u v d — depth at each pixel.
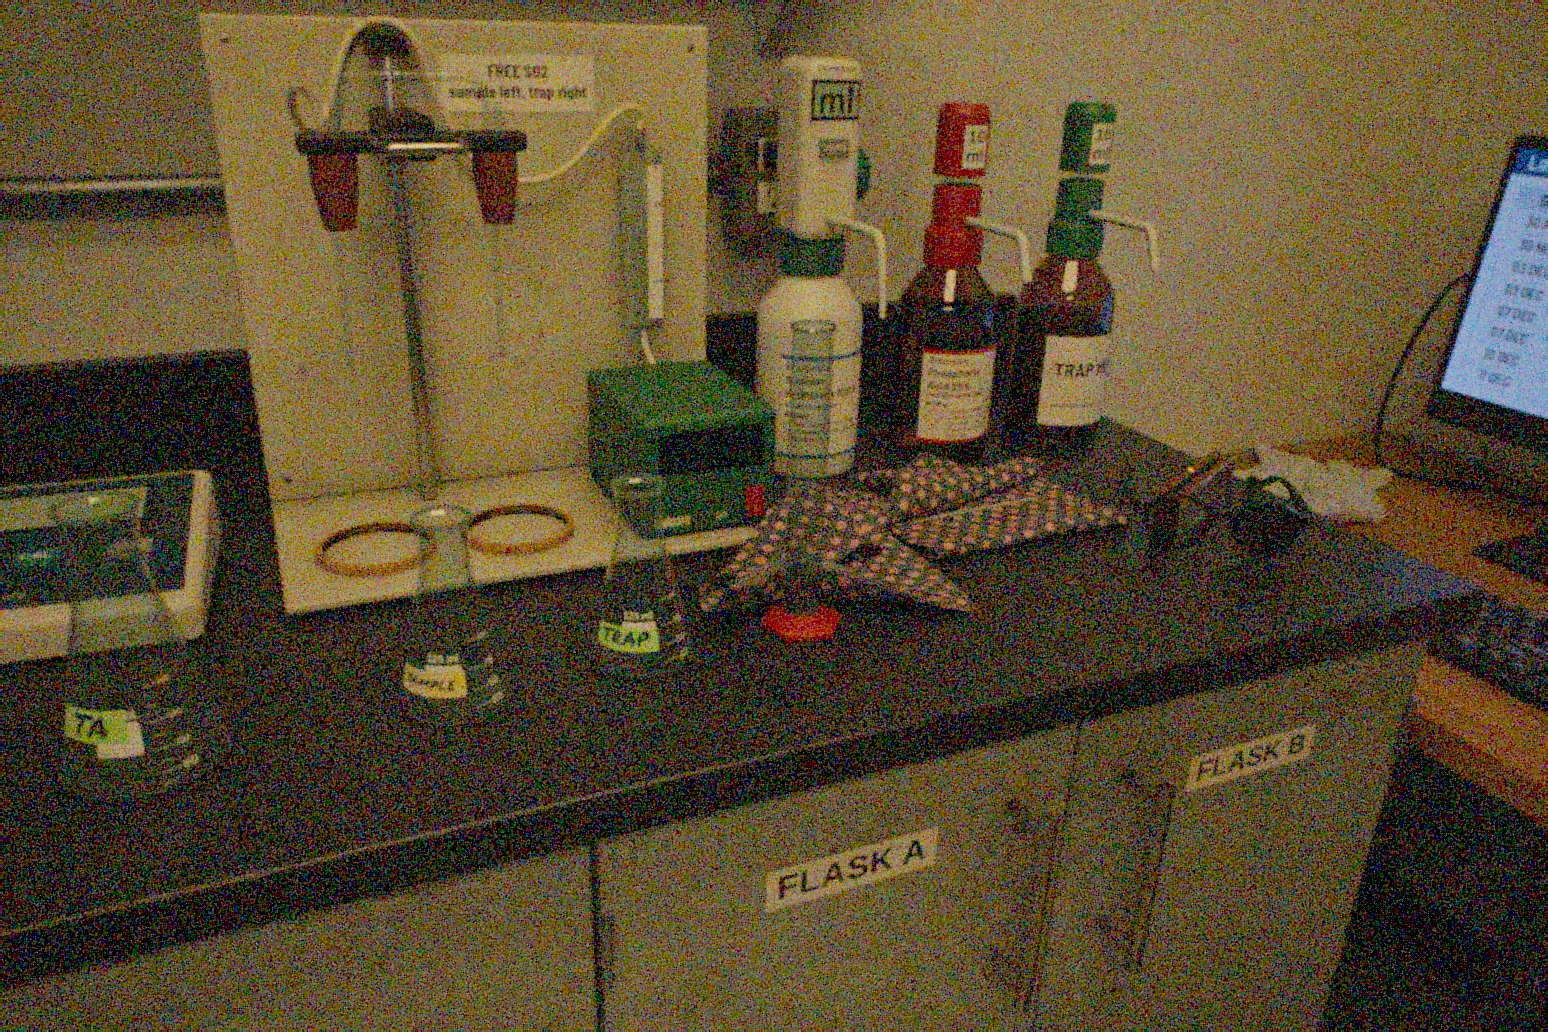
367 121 0.832
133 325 0.988
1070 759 0.778
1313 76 1.396
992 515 0.940
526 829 0.585
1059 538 0.912
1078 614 0.794
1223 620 0.791
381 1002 0.626
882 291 0.881
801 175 0.926
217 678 0.689
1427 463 1.548
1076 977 0.872
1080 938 0.856
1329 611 0.808
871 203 1.223
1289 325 1.533
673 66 0.904
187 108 0.946
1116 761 0.798
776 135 1.098
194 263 0.989
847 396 0.999
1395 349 1.632
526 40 0.854
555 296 0.933
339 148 0.711
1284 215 1.459
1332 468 1.459
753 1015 0.746
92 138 0.927
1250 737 0.848
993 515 0.940
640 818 0.612
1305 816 0.915
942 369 1.027
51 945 0.507
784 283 0.977
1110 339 1.099
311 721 0.650
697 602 0.795
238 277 0.836
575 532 0.869
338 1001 0.615
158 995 0.571
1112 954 0.879
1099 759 0.790
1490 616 1.089
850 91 0.910
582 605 0.787
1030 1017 0.867
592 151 0.903
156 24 0.917
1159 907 0.881
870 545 0.855
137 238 0.966
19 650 0.690
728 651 0.735
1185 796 0.843
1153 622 0.786
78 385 0.969
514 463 0.972
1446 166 1.540
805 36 1.129
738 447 0.855
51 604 0.699
